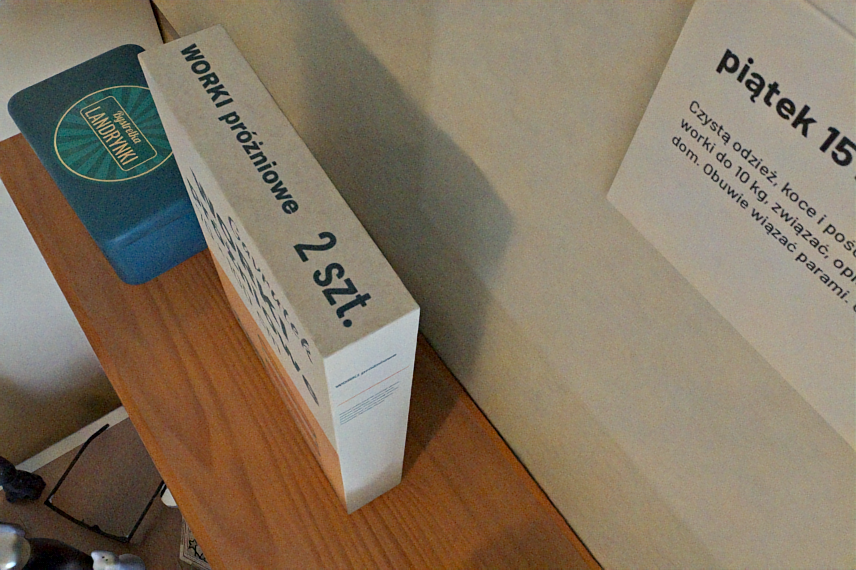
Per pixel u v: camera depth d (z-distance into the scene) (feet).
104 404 4.256
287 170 0.981
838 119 0.573
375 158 1.470
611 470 1.265
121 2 2.414
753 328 0.773
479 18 0.927
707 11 0.625
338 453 1.175
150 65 1.063
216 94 1.041
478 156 1.108
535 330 1.243
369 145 1.462
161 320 1.768
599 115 0.825
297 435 1.644
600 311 1.034
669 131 0.734
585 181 0.910
